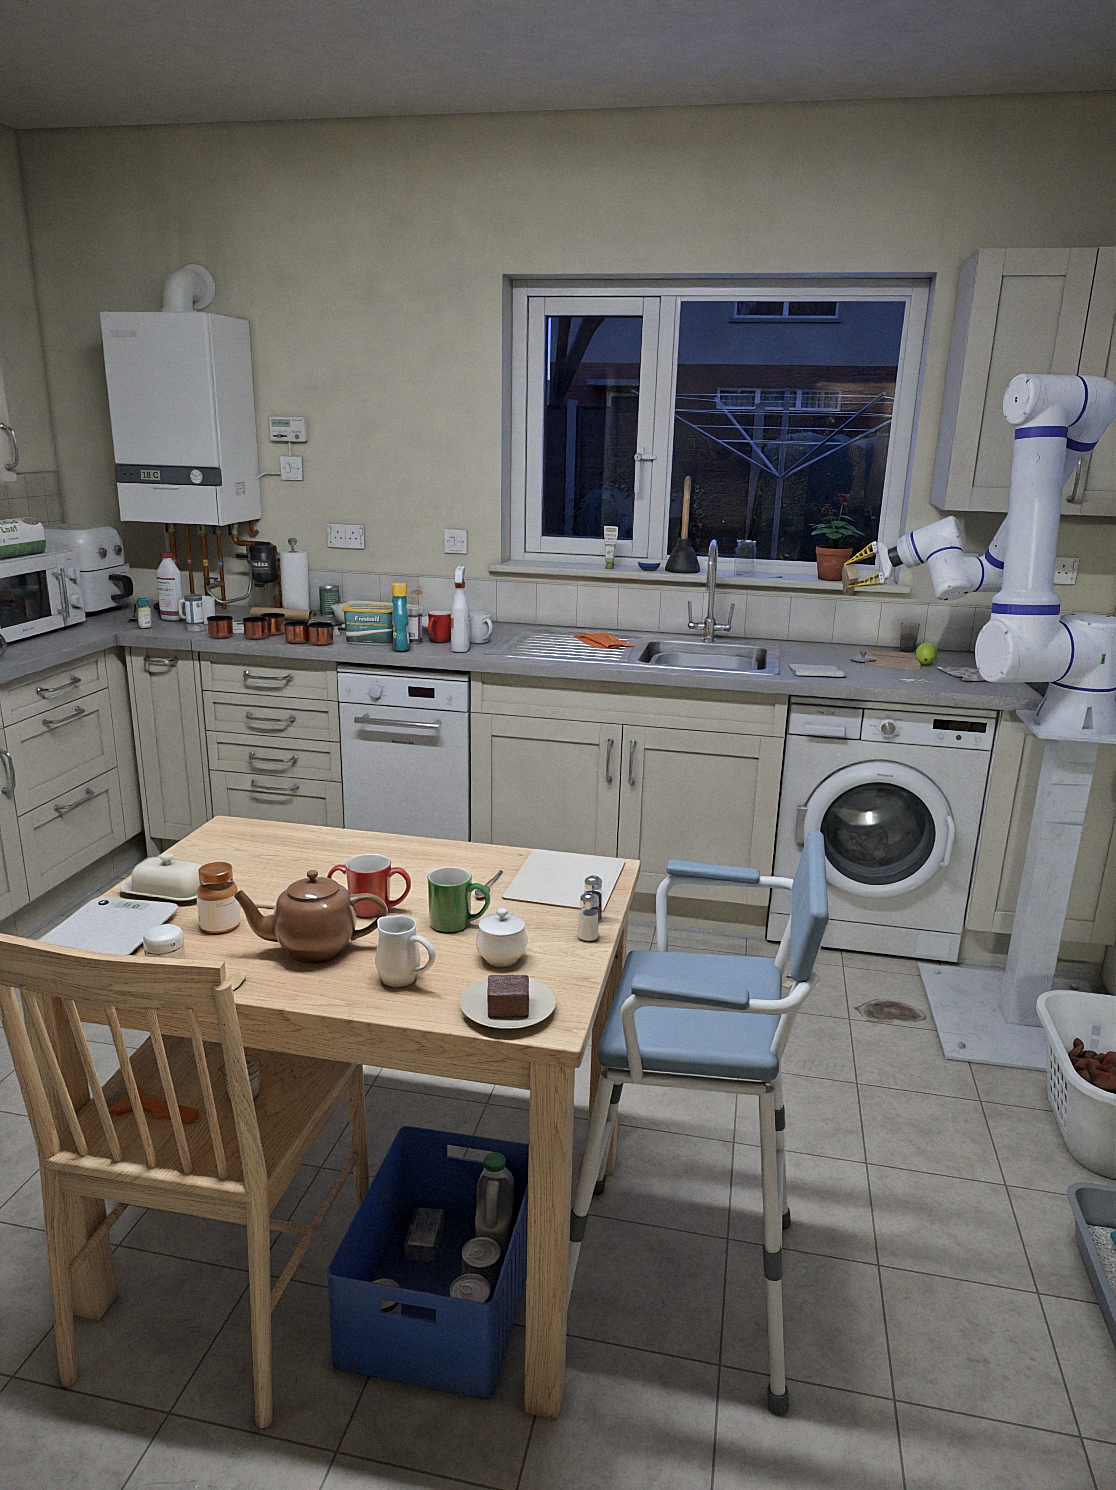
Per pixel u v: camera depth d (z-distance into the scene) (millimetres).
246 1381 1778
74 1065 1754
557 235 3331
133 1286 1965
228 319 3488
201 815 3592
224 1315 1907
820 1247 2098
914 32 2527
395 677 3269
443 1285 1970
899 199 3101
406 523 3725
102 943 1705
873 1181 2286
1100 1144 2284
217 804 3565
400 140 3345
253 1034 1638
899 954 3236
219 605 3951
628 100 3113
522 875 2028
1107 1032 2595
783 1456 1671
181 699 3471
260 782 3503
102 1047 2700
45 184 3633
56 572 3342
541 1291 1645
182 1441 1671
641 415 3591
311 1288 1970
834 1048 2773
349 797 3433
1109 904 3019
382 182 3395
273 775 3493
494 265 3399
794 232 3186
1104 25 2456
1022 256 2803
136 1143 1693
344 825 3493
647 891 3320
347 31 2610
